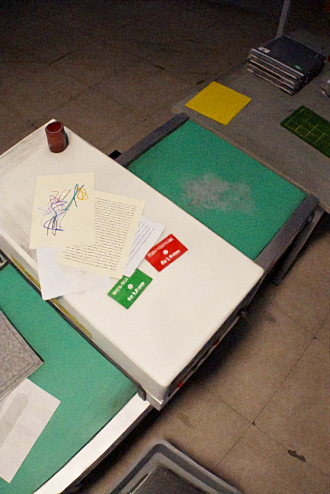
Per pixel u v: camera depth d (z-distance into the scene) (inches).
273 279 80.30
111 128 101.78
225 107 64.73
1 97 107.77
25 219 34.86
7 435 36.04
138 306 31.34
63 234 34.17
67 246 33.61
